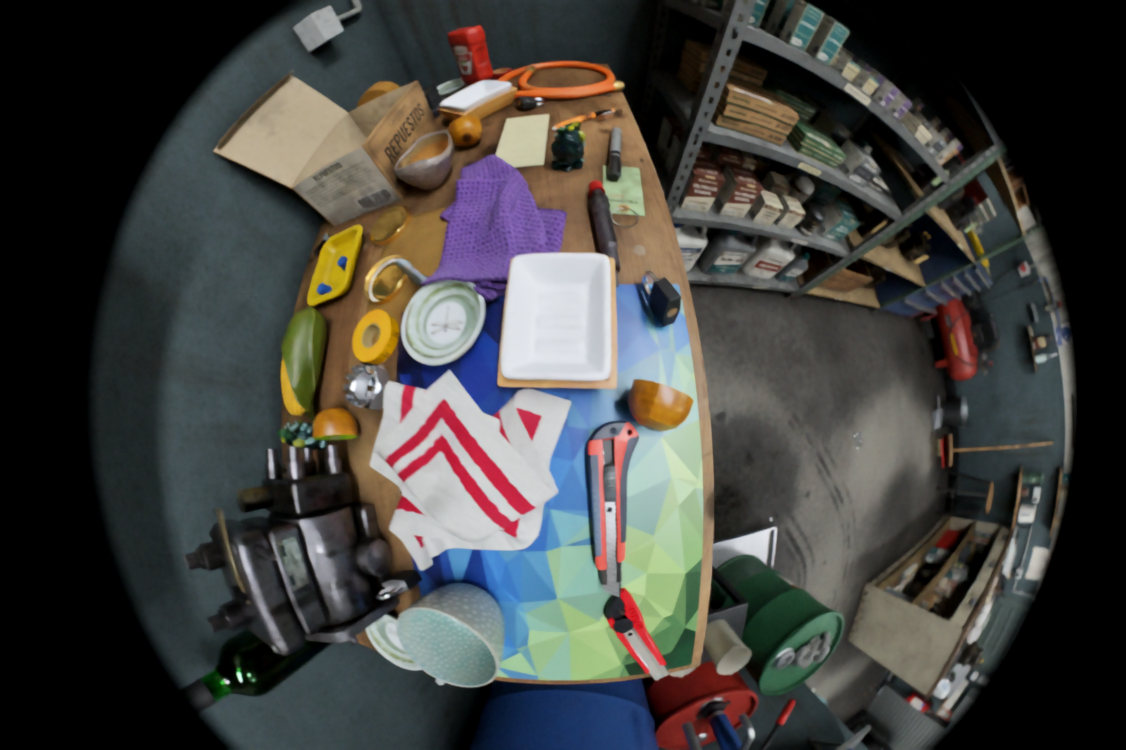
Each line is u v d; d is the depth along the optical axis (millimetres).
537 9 215
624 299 262
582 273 229
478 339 259
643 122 655
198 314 100
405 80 334
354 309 267
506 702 438
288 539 122
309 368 225
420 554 233
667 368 255
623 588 229
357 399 232
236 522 94
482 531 209
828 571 1020
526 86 301
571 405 252
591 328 229
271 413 237
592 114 292
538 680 218
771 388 1138
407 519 214
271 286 219
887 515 1039
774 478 1093
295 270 261
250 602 66
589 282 236
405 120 219
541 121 300
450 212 271
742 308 1181
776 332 1168
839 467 1089
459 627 216
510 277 214
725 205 649
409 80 349
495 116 307
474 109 270
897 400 1124
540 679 218
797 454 1103
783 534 1060
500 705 430
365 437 250
